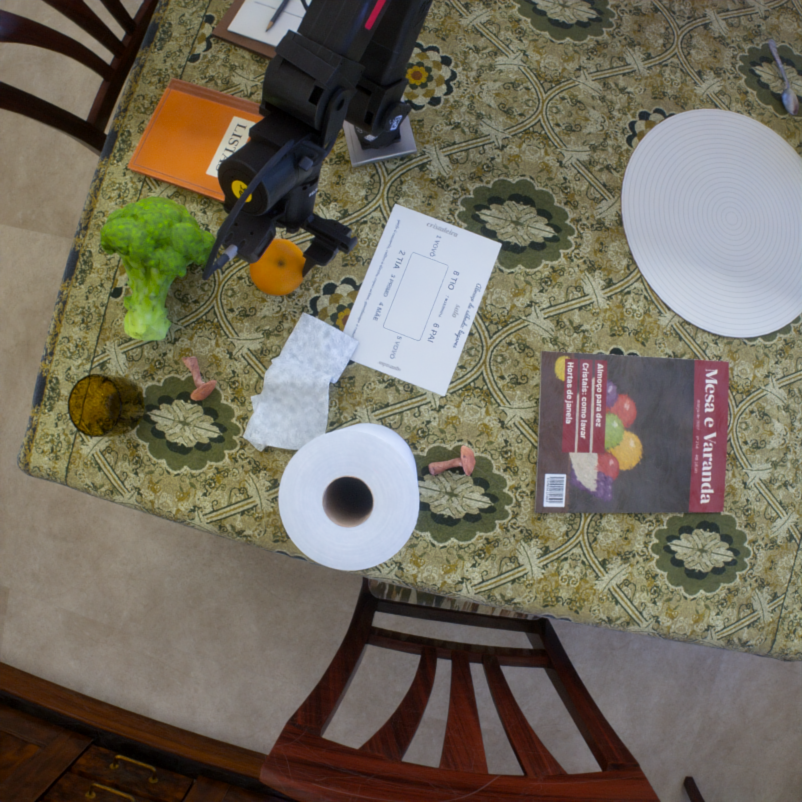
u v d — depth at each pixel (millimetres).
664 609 729
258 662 1485
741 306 739
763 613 731
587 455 732
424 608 1059
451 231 743
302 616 1488
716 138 745
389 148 736
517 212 745
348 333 739
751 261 740
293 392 709
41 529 1492
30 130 1519
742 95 750
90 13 834
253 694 1482
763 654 735
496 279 743
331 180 746
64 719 1356
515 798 637
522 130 748
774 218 742
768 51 752
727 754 1477
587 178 747
